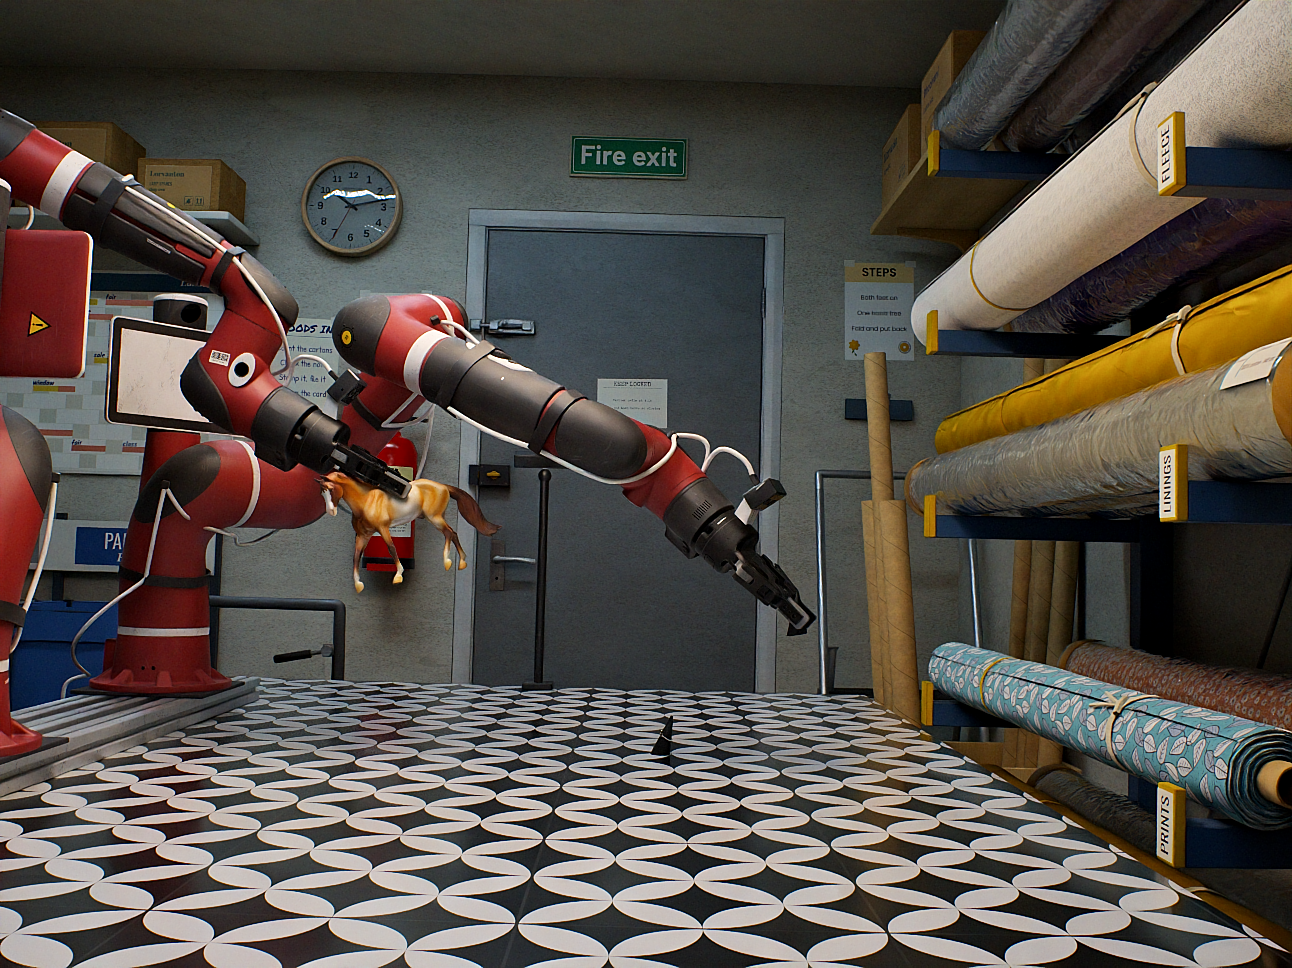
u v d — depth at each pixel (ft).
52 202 5.038
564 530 12.166
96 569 11.858
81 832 3.692
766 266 12.337
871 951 2.795
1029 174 7.311
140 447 12.099
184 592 6.139
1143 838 5.695
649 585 12.138
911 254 12.320
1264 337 3.879
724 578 12.148
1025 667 5.865
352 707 6.851
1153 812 5.968
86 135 11.414
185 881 3.201
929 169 7.379
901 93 12.425
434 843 3.723
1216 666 5.644
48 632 10.640
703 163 12.363
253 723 6.108
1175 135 3.959
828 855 3.710
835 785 4.882
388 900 3.097
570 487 12.193
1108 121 6.940
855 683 12.047
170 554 6.057
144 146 12.332
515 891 3.220
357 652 12.029
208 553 11.876
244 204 12.130
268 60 12.157
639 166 12.312
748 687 12.082
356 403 6.175
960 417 7.581
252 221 12.291
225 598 8.748
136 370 6.104
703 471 5.436
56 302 4.347
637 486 5.275
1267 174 3.952
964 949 2.822
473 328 12.154
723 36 11.339
